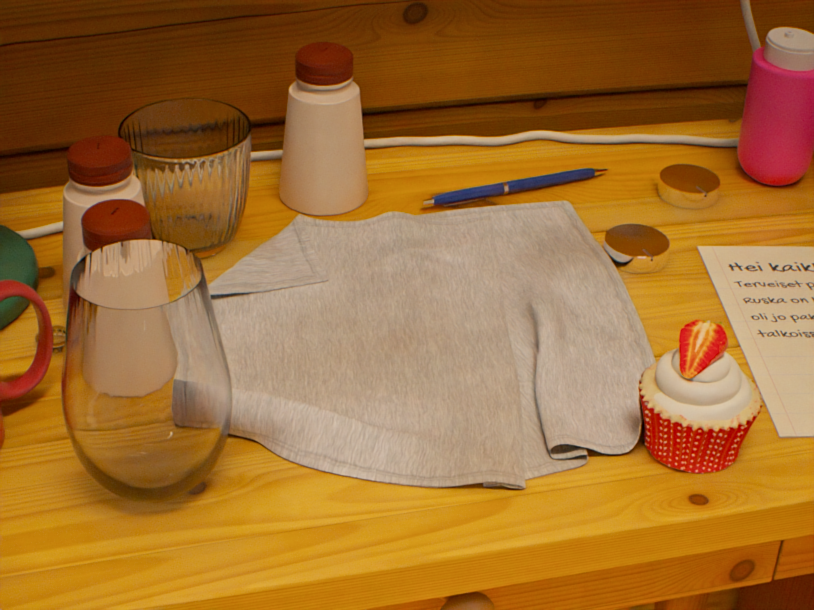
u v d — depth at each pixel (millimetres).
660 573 973
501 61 1162
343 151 1061
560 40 1162
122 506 863
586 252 1061
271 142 1158
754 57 1095
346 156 1065
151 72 1093
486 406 921
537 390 935
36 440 902
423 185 1123
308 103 1037
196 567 830
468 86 1169
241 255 1048
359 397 937
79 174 925
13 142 1099
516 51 1159
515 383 943
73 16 1048
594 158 1164
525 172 1143
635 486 891
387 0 1104
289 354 966
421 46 1136
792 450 920
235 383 943
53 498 865
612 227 1066
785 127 1103
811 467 910
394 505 871
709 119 1245
